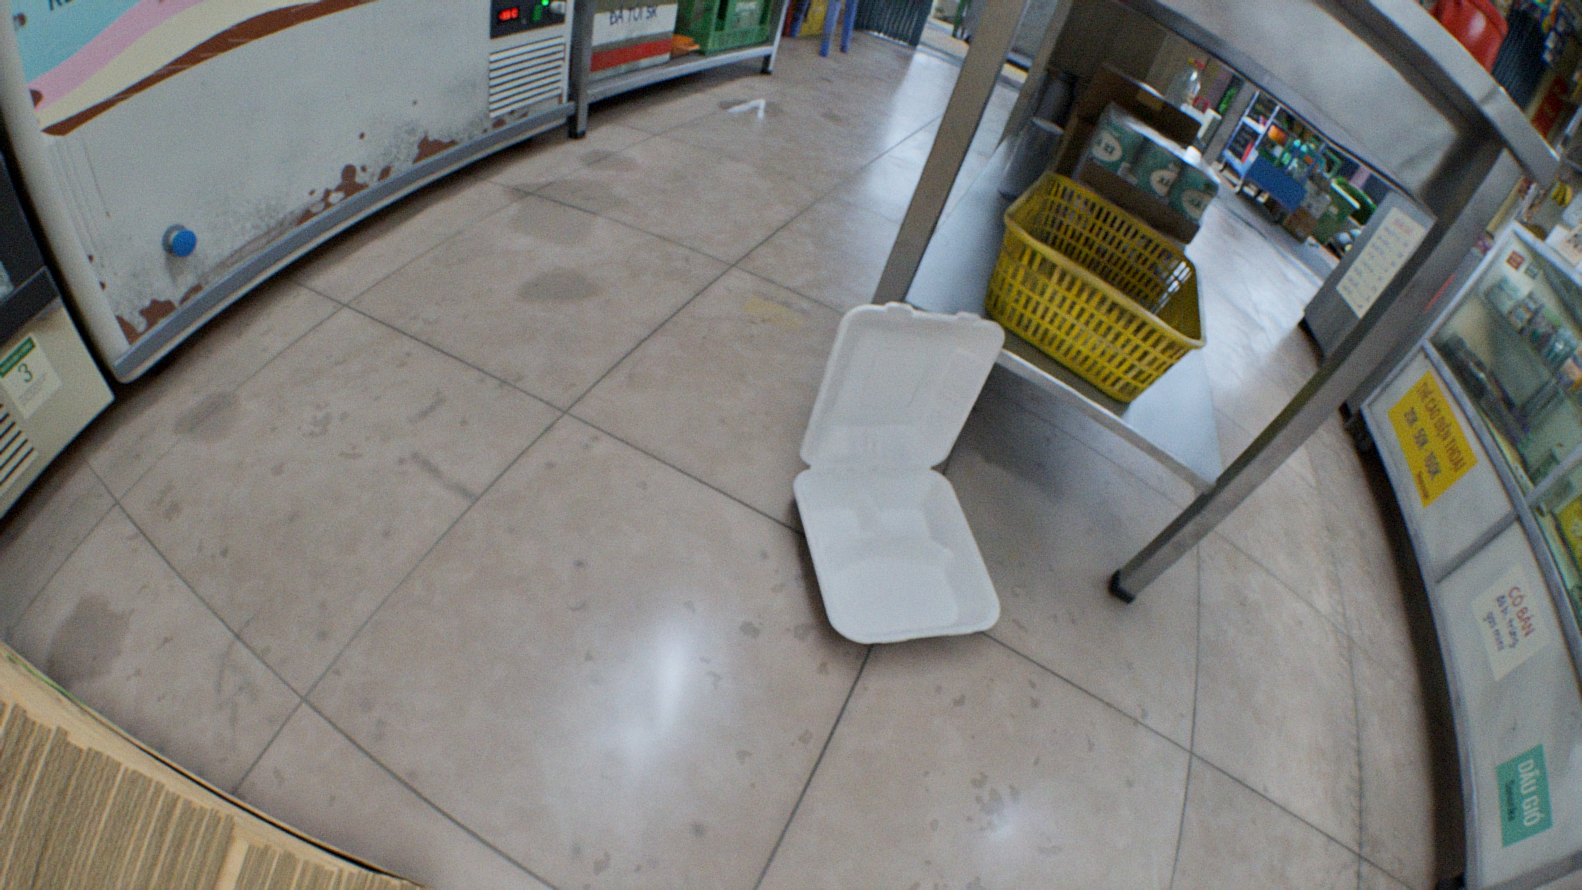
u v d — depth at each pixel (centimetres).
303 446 65.5
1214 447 63.9
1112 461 92.6
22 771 8.4
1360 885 58.7
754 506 72.8
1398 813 66.8
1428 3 130.2
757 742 58.2
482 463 69.0
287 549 58.3
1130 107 80.0
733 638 63.5
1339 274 151.2
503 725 54.3
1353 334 39.6
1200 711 69.7
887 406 69.7
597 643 60.4
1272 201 349.3
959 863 55.0
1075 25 101.3
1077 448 92.0
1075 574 77.4
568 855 49.5
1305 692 75.8
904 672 65.0
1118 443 95.8
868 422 71.2
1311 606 87.1
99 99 32.0
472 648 57.5
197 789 28.3
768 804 55.2
